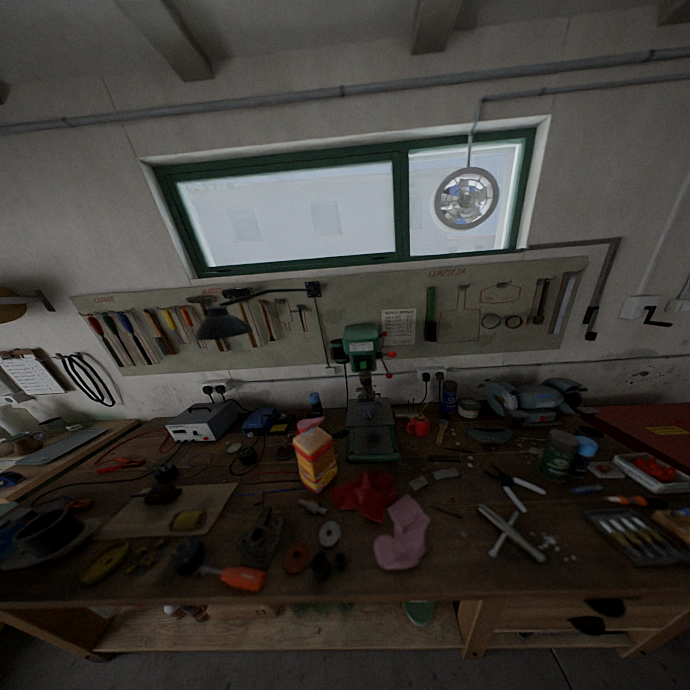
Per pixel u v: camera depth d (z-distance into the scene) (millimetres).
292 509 593
